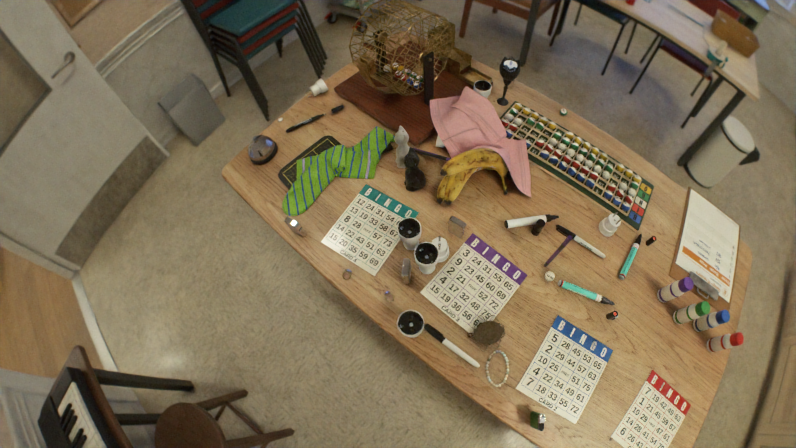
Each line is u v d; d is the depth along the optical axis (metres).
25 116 0.775
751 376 1.190
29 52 0.635
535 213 0.745
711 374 0.577
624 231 0.725
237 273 1.470
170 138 1.848
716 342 0.571
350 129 0.850
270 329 1.366
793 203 1.629
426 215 0.744
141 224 1.593
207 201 1.638
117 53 1.170
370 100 0.861
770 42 1.873
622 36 2.286
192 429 0.781
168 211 1.622
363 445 1.180
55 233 1.204
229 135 1.830
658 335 0.624
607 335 0.631
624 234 0.722
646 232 0.724
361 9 2.021
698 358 0.596
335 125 0.858
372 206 0.753
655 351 0.611
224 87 1.887
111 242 1.548
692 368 0.588
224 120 1.876
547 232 0.726
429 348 0.631
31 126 0.828
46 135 0.934
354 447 1.175
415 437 1.195
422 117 0.831
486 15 2.311
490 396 0.592
